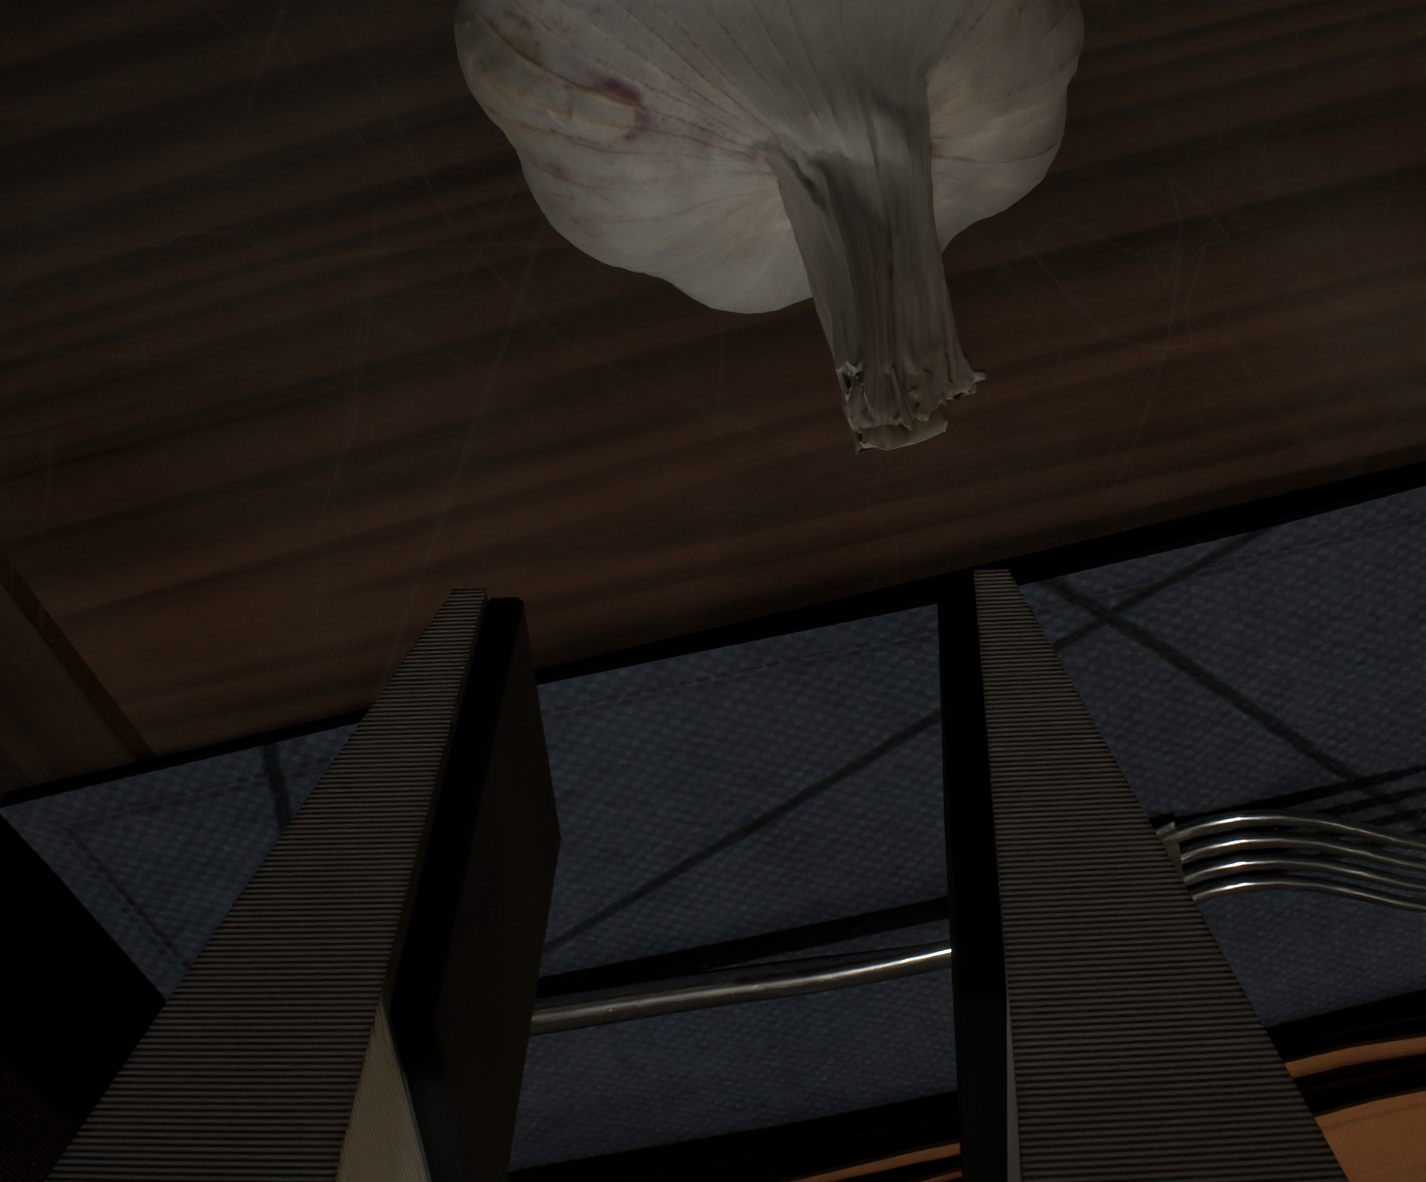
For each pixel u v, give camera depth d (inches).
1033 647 4.41
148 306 10.11
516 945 4.43
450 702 4.34
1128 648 12.82
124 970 22.33
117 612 11.67
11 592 11.45
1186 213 10.51
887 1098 16.76
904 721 13.09
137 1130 3.34
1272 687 13.32
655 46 7.52
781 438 11.32
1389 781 14.31
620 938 14.55
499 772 4.35
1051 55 8.04
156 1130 3.34
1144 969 3.58
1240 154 10.27
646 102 7.62
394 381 10.68
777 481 11.56
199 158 9.52
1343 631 12.98
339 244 10.00
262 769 12.69
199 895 13.59
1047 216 10.42
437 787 4.13
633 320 10.59
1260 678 13.23
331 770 4.16
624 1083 16.07
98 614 11.66
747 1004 15.41
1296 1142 3.22
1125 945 3.63
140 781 12.65
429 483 11.24
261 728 12.57
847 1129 17.08
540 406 10.94
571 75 7.64
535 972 4.63
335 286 10.18
